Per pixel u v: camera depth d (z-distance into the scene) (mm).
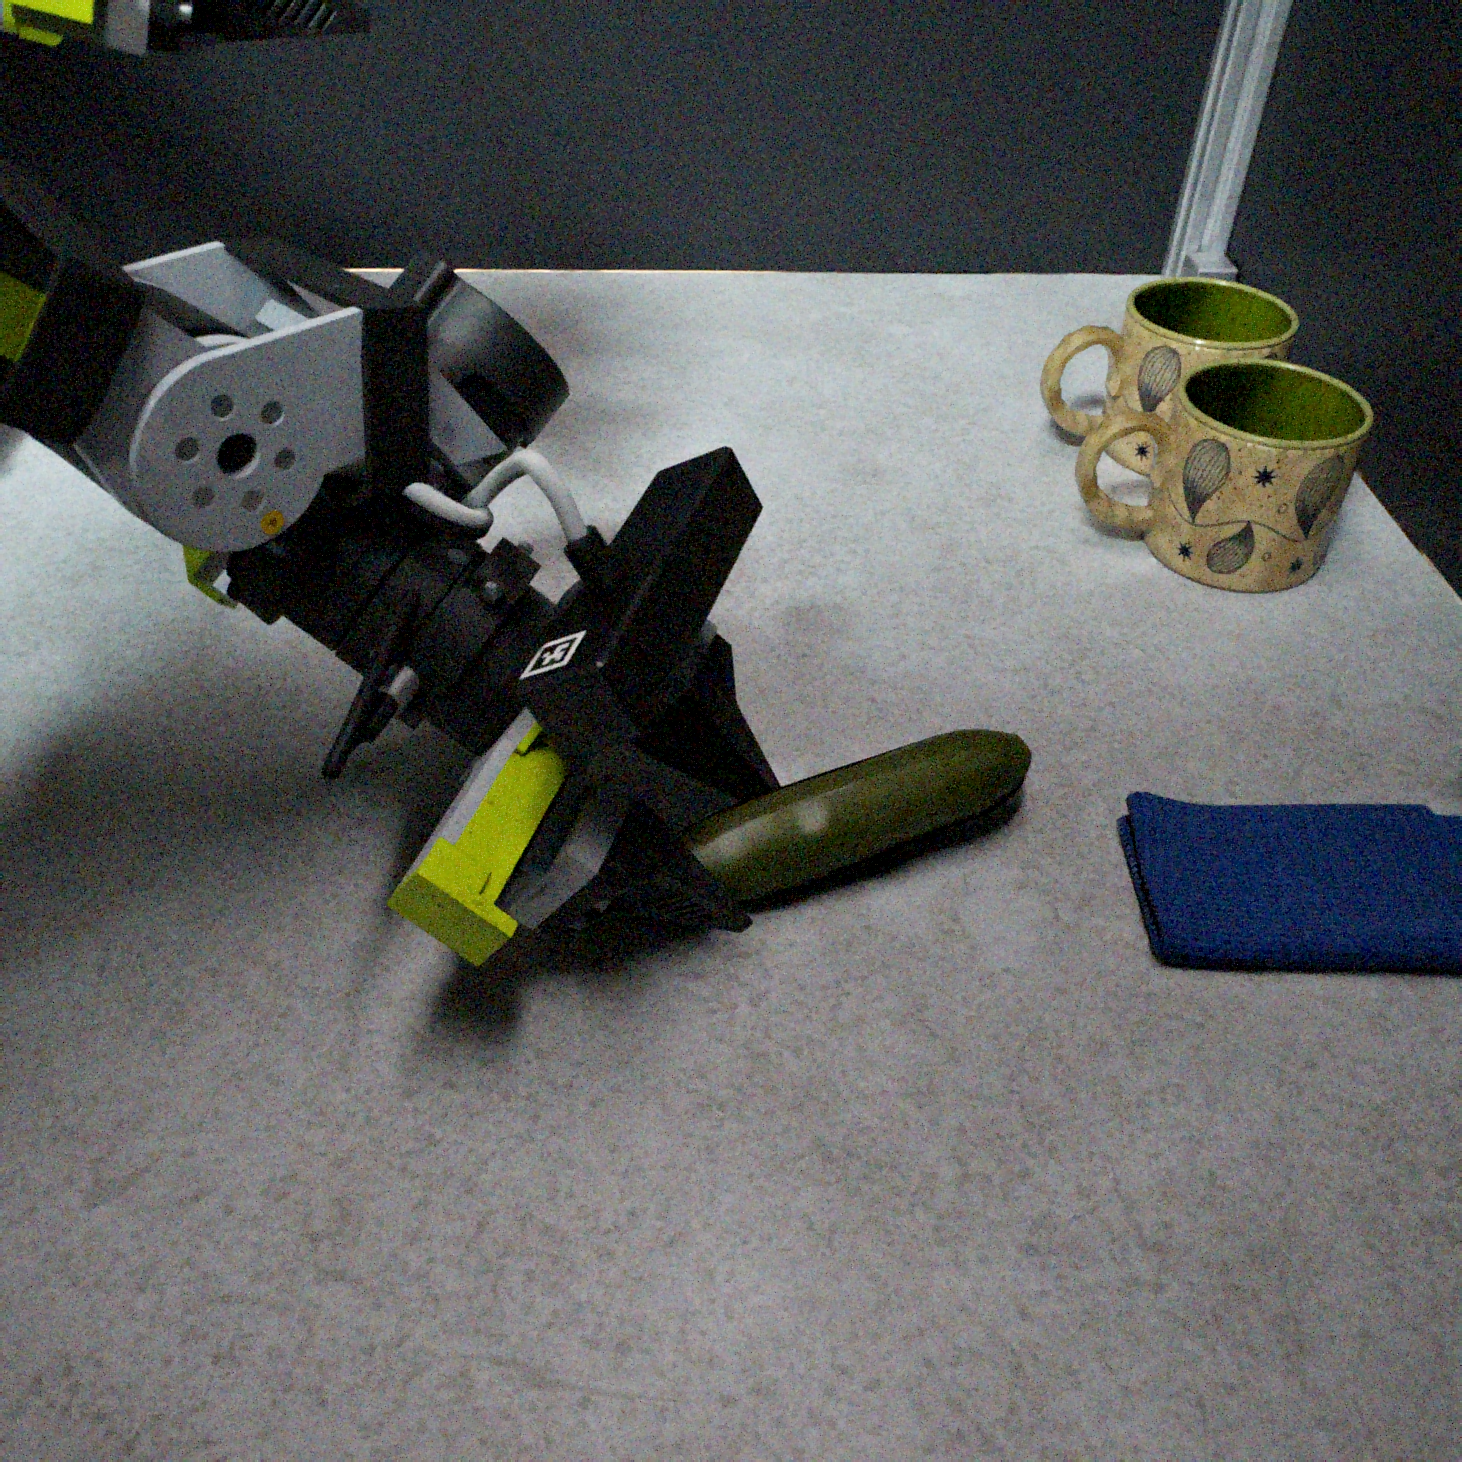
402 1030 415
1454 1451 326
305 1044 410
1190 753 524
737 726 466
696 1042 414
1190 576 615
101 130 818
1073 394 763
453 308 394
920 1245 364
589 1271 357
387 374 356
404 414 365
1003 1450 324
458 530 388
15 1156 379
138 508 330
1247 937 437
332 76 803
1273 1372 340
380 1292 351
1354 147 701
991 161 851
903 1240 365
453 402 382
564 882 389
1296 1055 415
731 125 830
